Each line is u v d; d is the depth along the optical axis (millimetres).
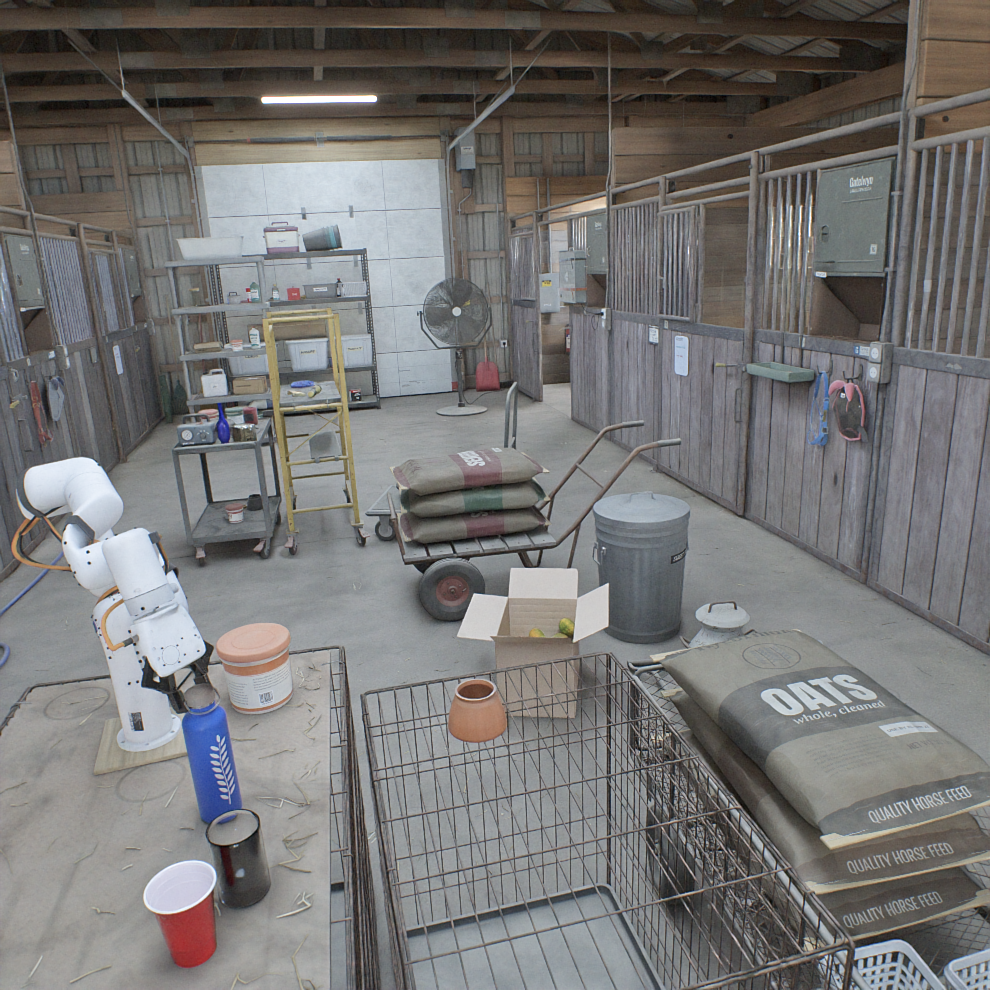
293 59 6964
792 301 4349
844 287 4026
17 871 1224
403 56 7163
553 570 3340
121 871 1218
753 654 1872
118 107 9098
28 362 5467
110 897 1166
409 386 10587
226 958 1052
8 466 4814
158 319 9815
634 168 6732
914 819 1384
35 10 5437
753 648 1901
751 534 4798
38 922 1122
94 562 1271
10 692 3337
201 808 1311
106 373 7313
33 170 9075
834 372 4046
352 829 1435
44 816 1353
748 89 9184
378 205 9855
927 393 3424
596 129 10356
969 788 1445
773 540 4680
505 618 3201
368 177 9735
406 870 2247
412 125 9735
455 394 10568
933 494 3456
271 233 9003
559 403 9521
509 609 3304
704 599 3929
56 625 3988
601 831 2365
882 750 1489
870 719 1590
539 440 7605
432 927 2004
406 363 10492
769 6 7785
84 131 9022
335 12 5881
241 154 9386
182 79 9186
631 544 3359
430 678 3306
